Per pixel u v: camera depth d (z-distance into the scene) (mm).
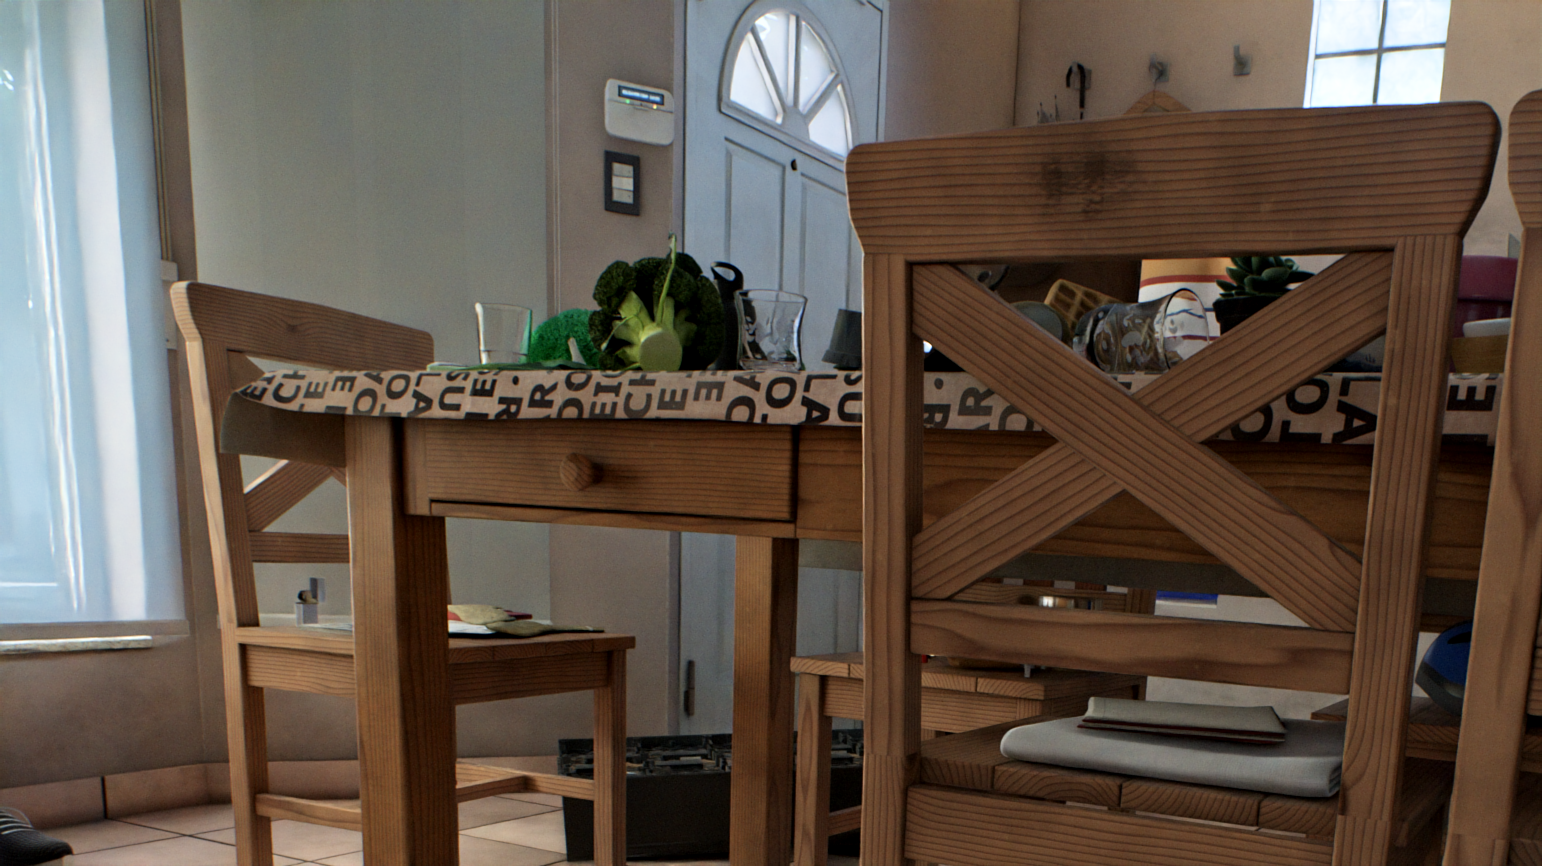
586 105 3035
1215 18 4243
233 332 2016
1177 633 1060
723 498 1426
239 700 2074
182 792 2918
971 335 1070
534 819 3010
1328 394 1088
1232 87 4256
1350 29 4139
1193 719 1269
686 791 2692
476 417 1450
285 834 2742
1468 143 888
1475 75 3965
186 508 2845
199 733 2944
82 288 2562
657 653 3377
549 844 2789
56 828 2682
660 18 3067
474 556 3092
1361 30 4127
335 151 2798
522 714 3257
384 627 1662
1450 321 928
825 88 3613
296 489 2141
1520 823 1065
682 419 1485
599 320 1477
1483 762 970
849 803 2793
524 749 3277
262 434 1612
